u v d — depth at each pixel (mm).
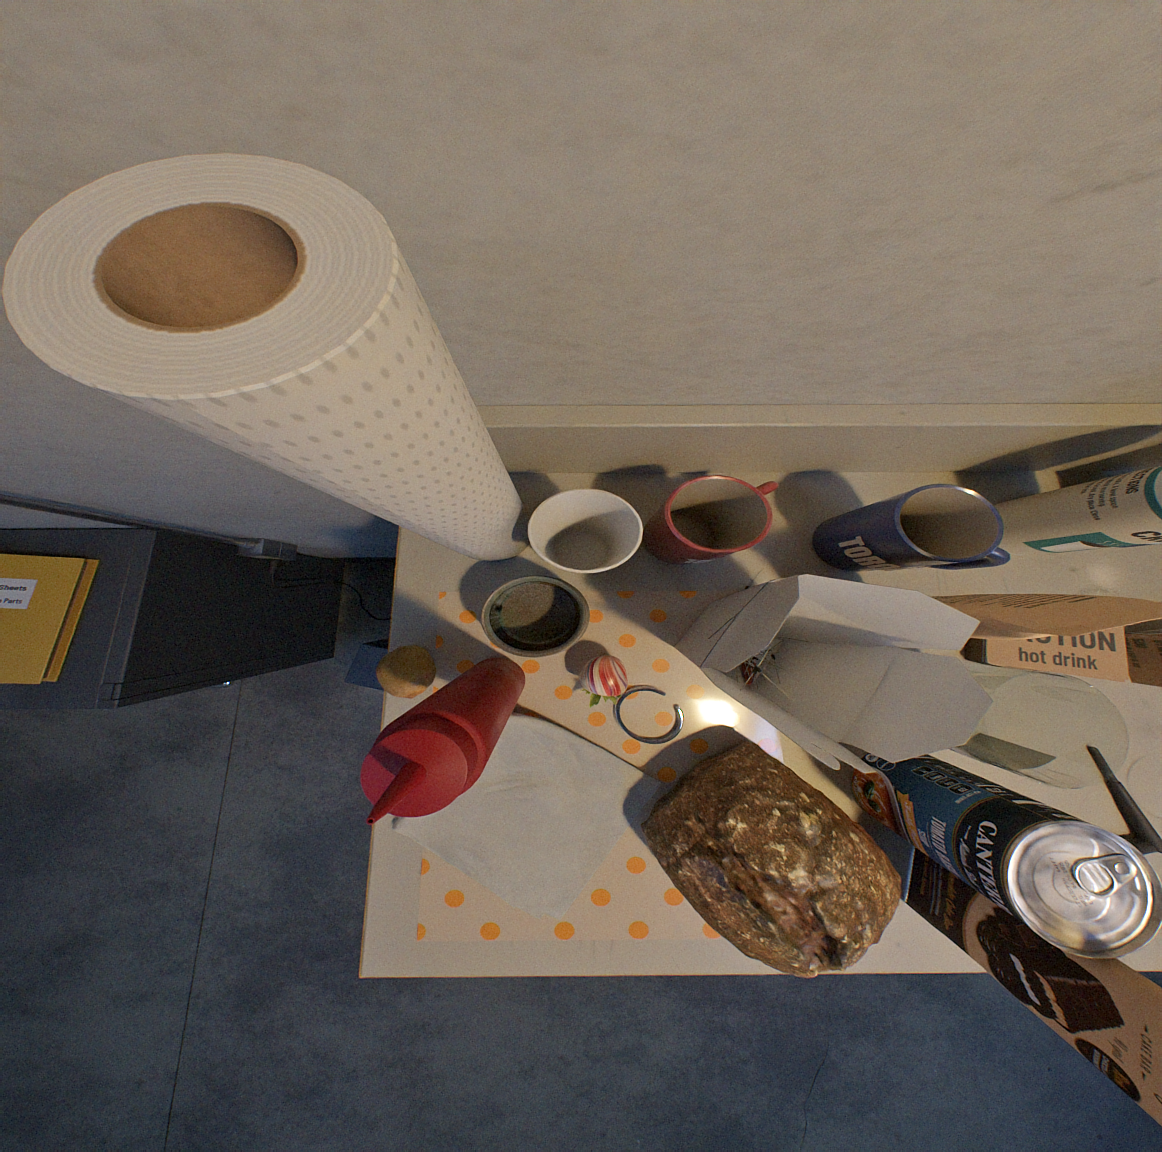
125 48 96
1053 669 309
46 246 75
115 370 70
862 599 201
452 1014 1001
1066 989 199
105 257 75
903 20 92
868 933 217
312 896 1056
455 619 333
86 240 76
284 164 80
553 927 285
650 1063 980
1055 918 196
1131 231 145
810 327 195
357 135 114
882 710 208
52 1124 952
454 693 197
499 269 160
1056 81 103
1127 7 90
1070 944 193
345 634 1205
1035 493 361
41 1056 980
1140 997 178
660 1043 989
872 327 195
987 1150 945
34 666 608
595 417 266
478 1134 950
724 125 112
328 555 1105
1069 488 300
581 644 329
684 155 119
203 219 80
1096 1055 183
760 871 224
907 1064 981
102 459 367
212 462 376
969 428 272
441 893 290
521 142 116
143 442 329
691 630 318
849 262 158
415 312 84
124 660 633
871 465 345
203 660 766
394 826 295
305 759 1129
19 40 94
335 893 1057
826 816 246
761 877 225
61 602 630
